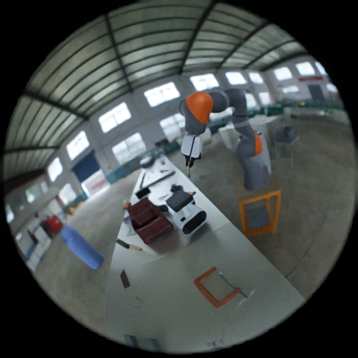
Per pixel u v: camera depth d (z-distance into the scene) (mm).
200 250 535
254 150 744
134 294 350
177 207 612
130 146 11588
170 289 362
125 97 9846
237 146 828
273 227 885
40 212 5705
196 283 351
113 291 362
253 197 811
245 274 299
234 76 11547
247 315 106
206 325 128
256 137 703
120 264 597
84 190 11107
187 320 175
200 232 656
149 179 2378
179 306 259
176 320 182
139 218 705
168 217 944
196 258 497
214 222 679
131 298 321
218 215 717
